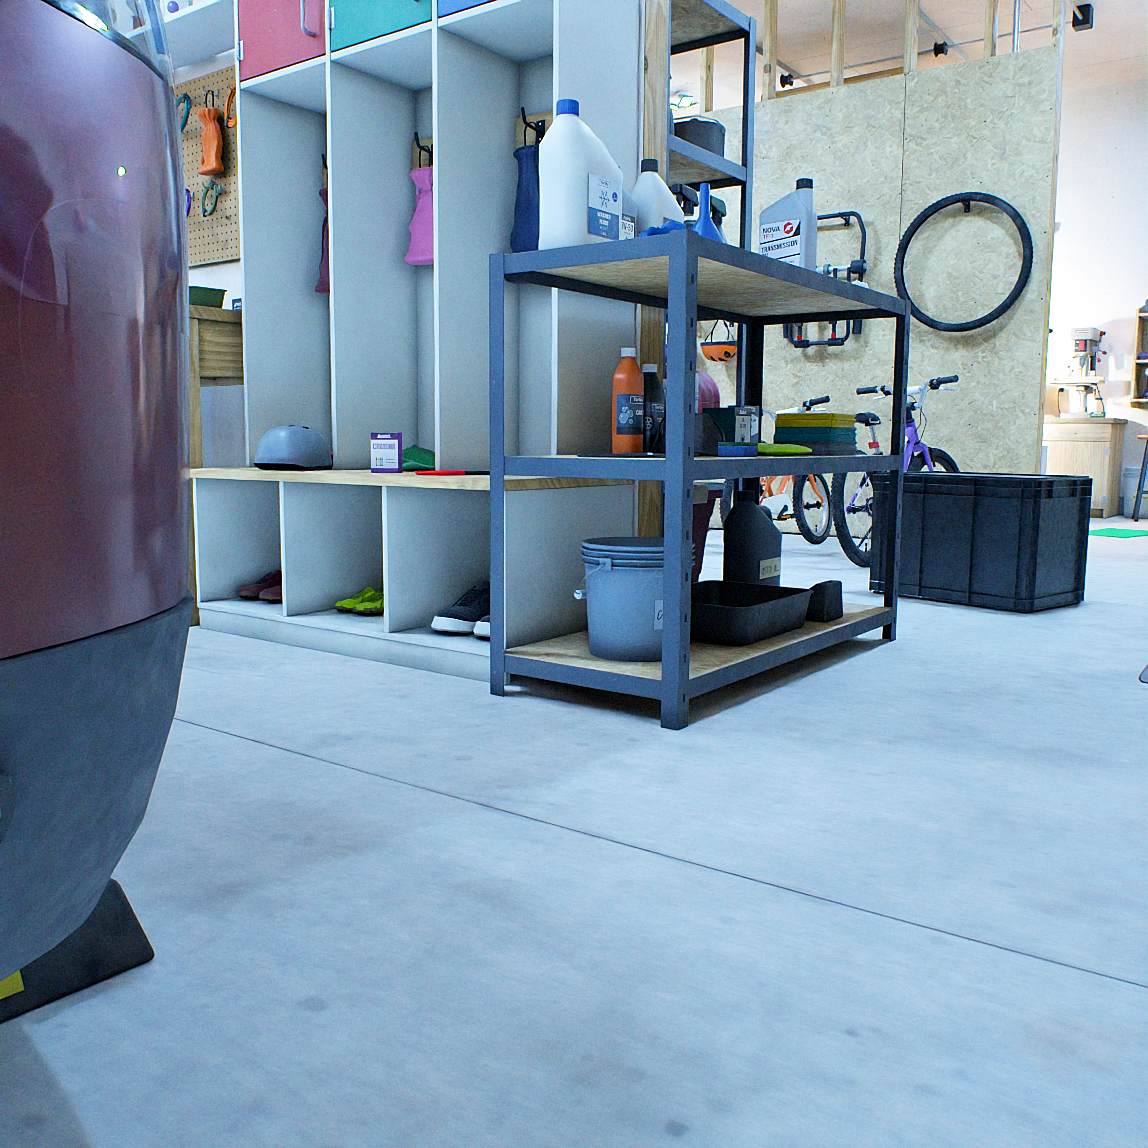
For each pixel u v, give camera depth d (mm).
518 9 2381
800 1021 983
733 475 2066
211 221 3539
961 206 5370
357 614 2789
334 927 1168
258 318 3048
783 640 2388
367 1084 882
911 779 1694
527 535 2335
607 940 1143
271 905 1222
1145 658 2655
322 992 1030
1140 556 5066
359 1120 835
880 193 5611
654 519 2738
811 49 7158
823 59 7345
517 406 2834
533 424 2817
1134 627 3103
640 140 2551
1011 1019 986
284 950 1114
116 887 1081
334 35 2691
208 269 3609
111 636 563
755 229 6059
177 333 644
